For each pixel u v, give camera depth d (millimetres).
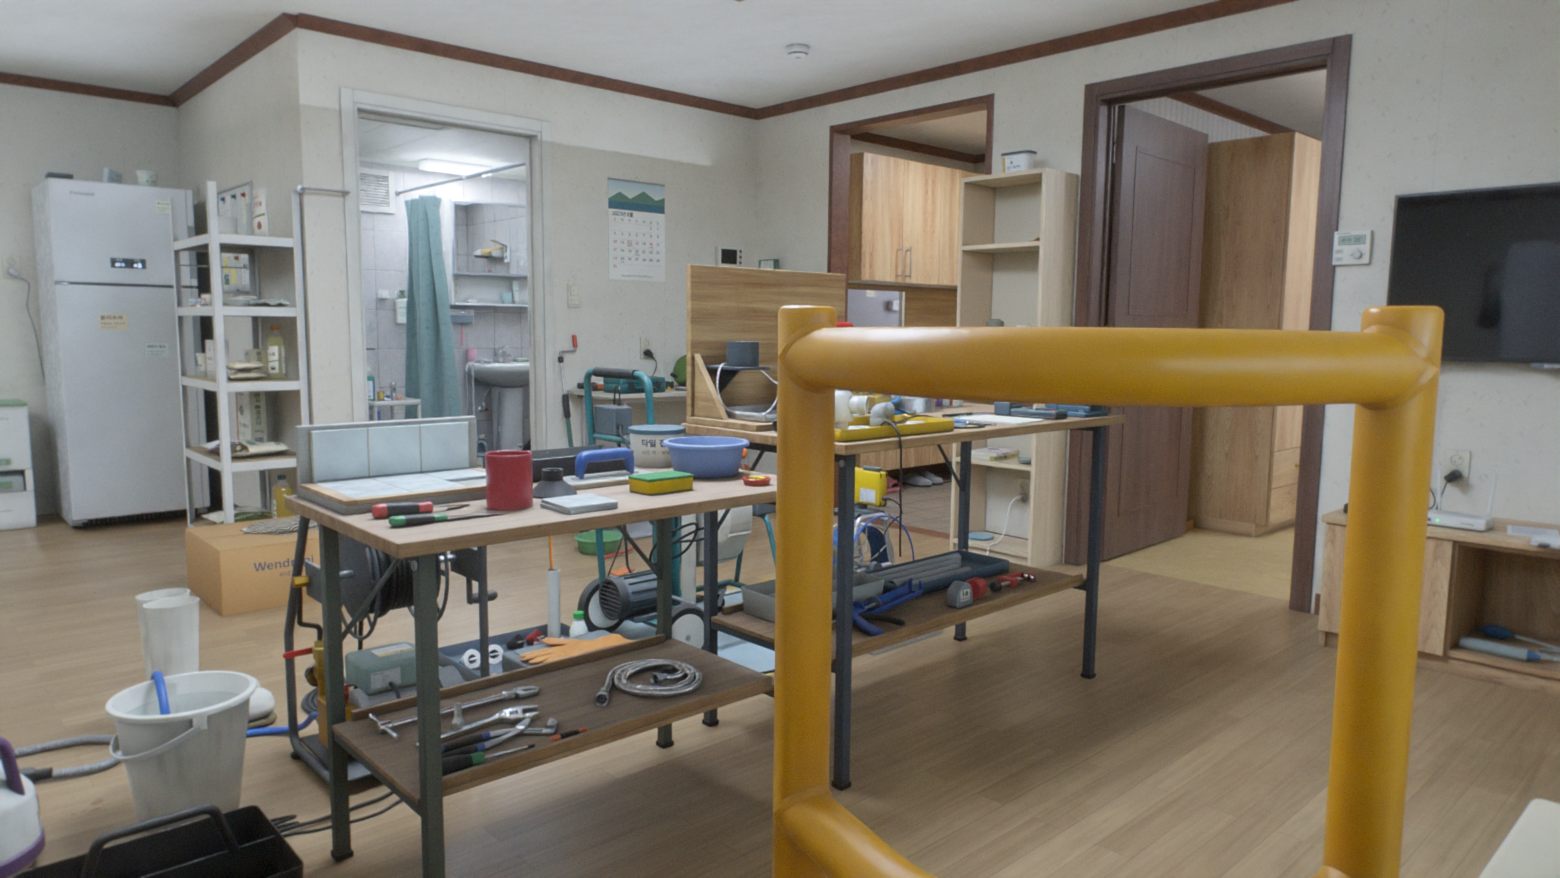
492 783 2257
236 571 3529
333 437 1868
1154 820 2118
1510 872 783
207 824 1868
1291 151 4804
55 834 2012
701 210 5537
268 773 2295
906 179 6182
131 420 4972
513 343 7124
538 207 4857
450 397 6157
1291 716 2701
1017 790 2250
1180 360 965
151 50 4591
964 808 2162
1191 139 4724
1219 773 2347
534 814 2116
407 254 6546
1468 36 3221
